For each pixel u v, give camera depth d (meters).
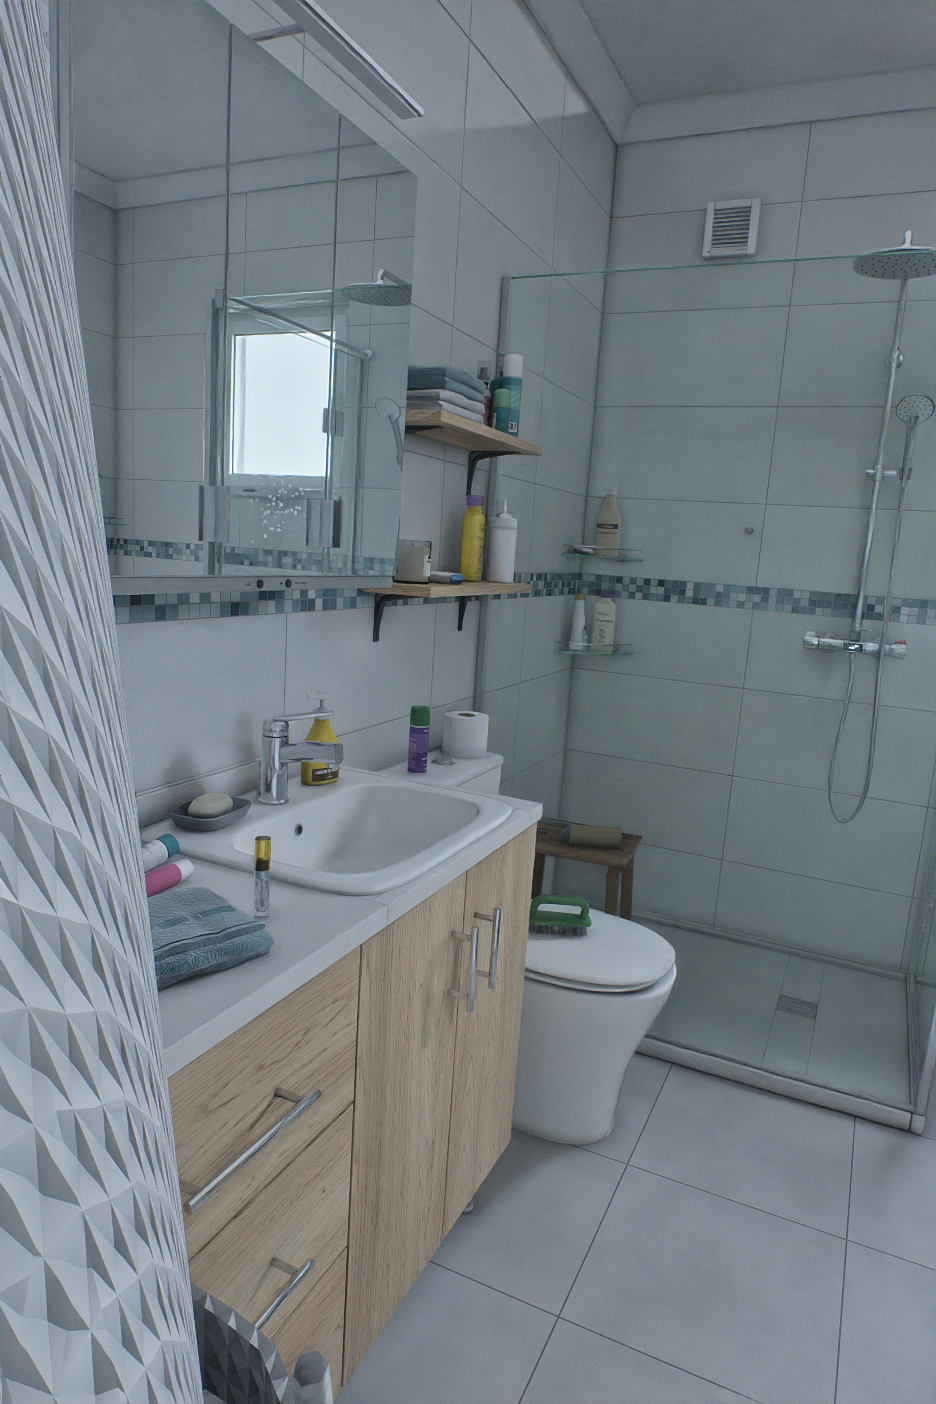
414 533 2.018
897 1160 2.007
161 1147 0.097
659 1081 2.258
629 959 1.917
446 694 2.286
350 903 1.128
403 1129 1.283
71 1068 0.073
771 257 2.733
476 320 2.149
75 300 0.089
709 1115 2.131
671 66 2.531
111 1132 0.079
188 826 1.326
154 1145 0.093
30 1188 0.067
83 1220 0.073
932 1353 1.507
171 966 0.881
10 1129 0.065
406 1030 1.245
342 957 1.055
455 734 2.149
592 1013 1.856
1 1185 0.064
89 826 0.079
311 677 1.728
